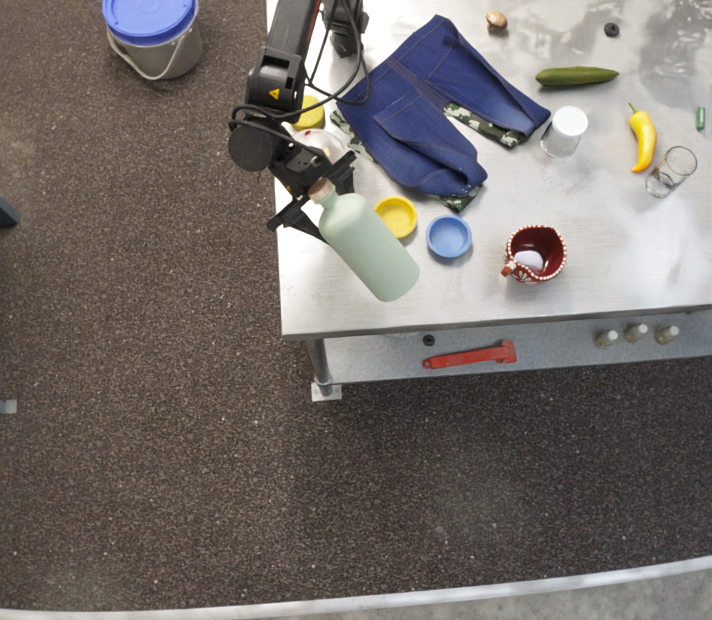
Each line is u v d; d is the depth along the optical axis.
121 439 2.017
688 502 1.979
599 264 1.239
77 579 1.896
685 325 1.909
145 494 1.971
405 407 2.055
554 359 1.875
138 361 2.088
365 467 2.001
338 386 2.067
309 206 1.267
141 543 1.930
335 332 1.199
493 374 2.089
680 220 1.267
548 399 2.068
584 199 1.278
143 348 2.101
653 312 1.241
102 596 1.883
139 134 2.325
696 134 1.324
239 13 2.481
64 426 2.026
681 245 1.252
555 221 1.264
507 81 1.344
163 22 2.180
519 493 1.984
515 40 1.384
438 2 1.410
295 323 1.199
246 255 2.197
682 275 1.234
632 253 1.246
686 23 1.408
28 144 2.311
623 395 2.074
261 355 2.098
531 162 1.300
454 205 1.251
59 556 1.913
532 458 2.014
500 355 1.832
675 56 1.380
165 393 2.060
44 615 1.858
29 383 2.063
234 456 2.006
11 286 2.156
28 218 2.227
